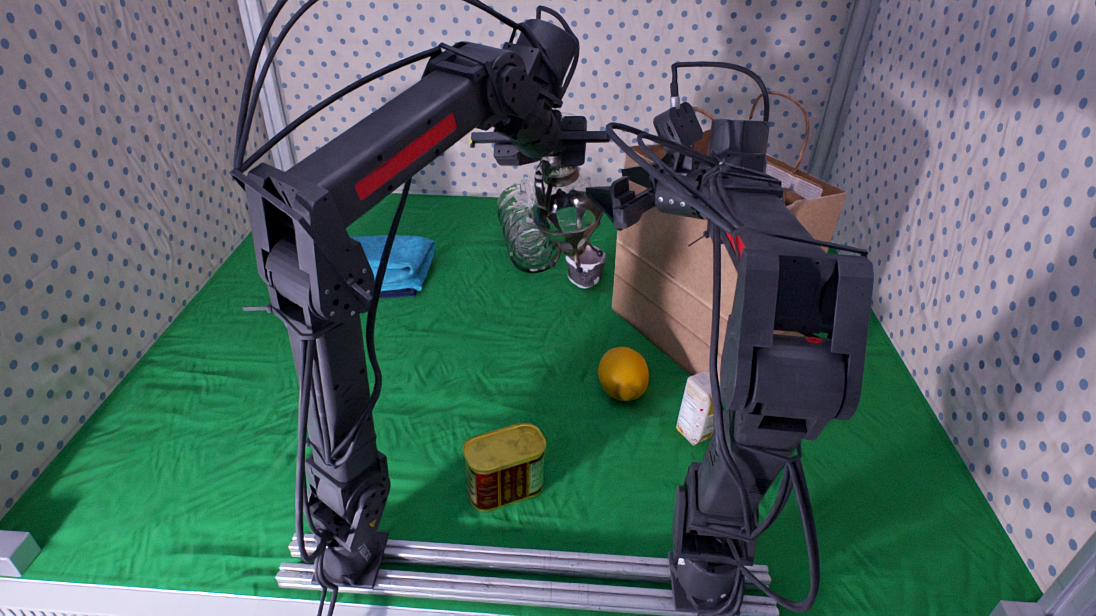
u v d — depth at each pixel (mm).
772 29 1313
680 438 942
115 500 843
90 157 938
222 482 868
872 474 892
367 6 1342
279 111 1442
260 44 528
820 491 868
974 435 892
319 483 689
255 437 934
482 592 725
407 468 891
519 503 846
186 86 1160
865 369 1071
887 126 1185
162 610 727
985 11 914
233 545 791
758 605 719
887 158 1179
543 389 1022
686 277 982
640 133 630
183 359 1071
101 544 790
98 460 896
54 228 879
